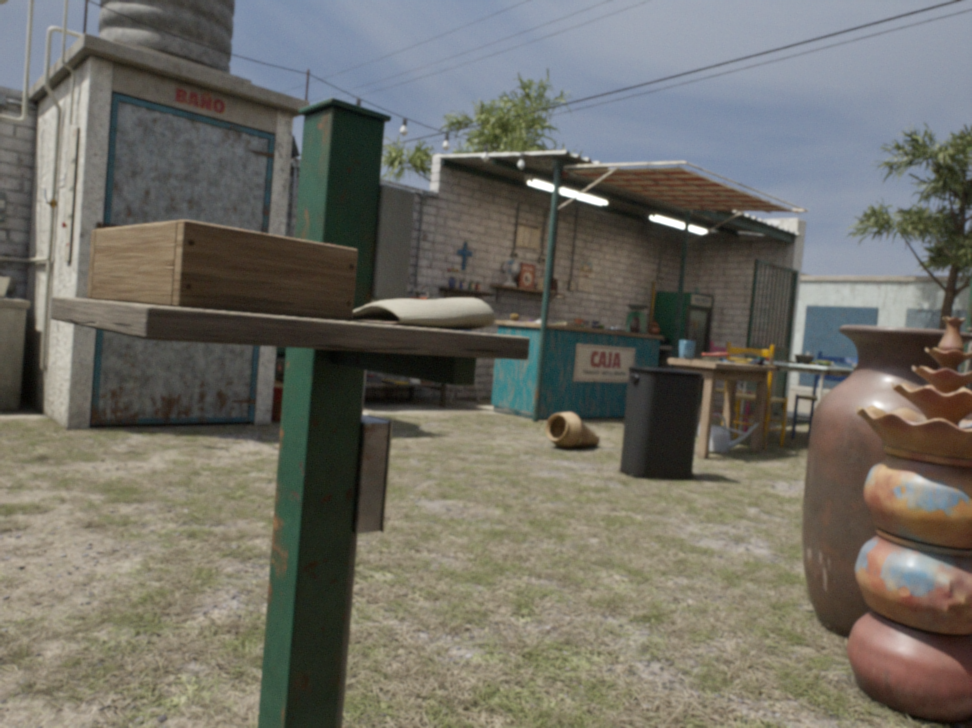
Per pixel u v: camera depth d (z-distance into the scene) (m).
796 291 9.393
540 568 2.409
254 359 4.883
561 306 9.060
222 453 3.906
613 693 1.585
